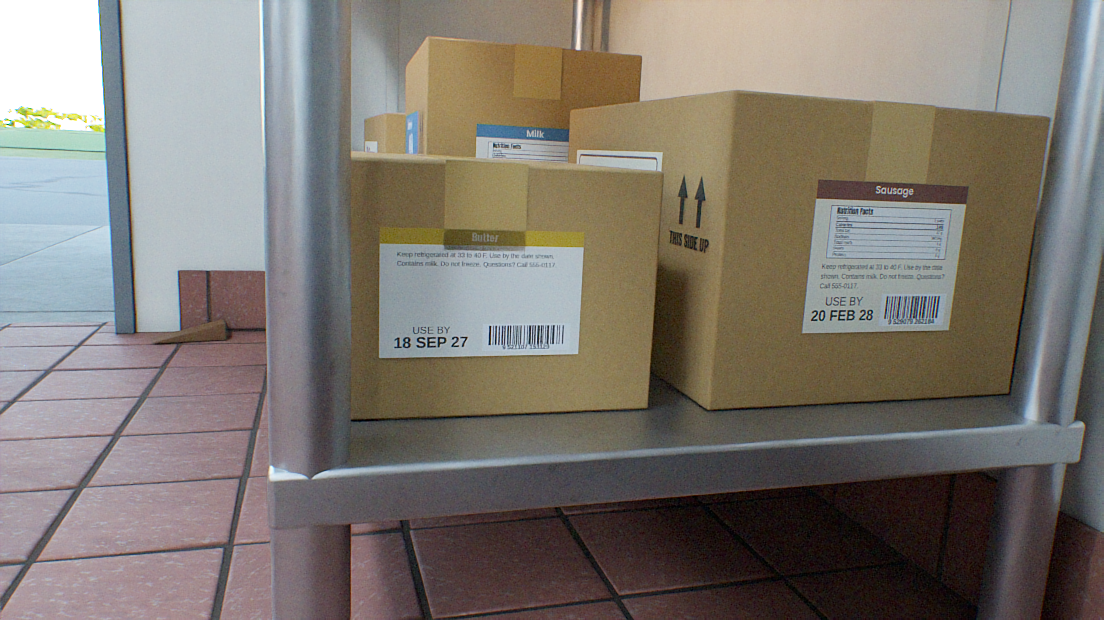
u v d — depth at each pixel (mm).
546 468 430
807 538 800
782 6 968
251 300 1527
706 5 1157
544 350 490
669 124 572
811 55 912
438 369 474
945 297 561
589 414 503
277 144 365
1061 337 526
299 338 380
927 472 509
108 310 1651
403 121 1091
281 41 355
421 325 466
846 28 851
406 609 641
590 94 820
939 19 724
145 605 627
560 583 692
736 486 468
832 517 851
